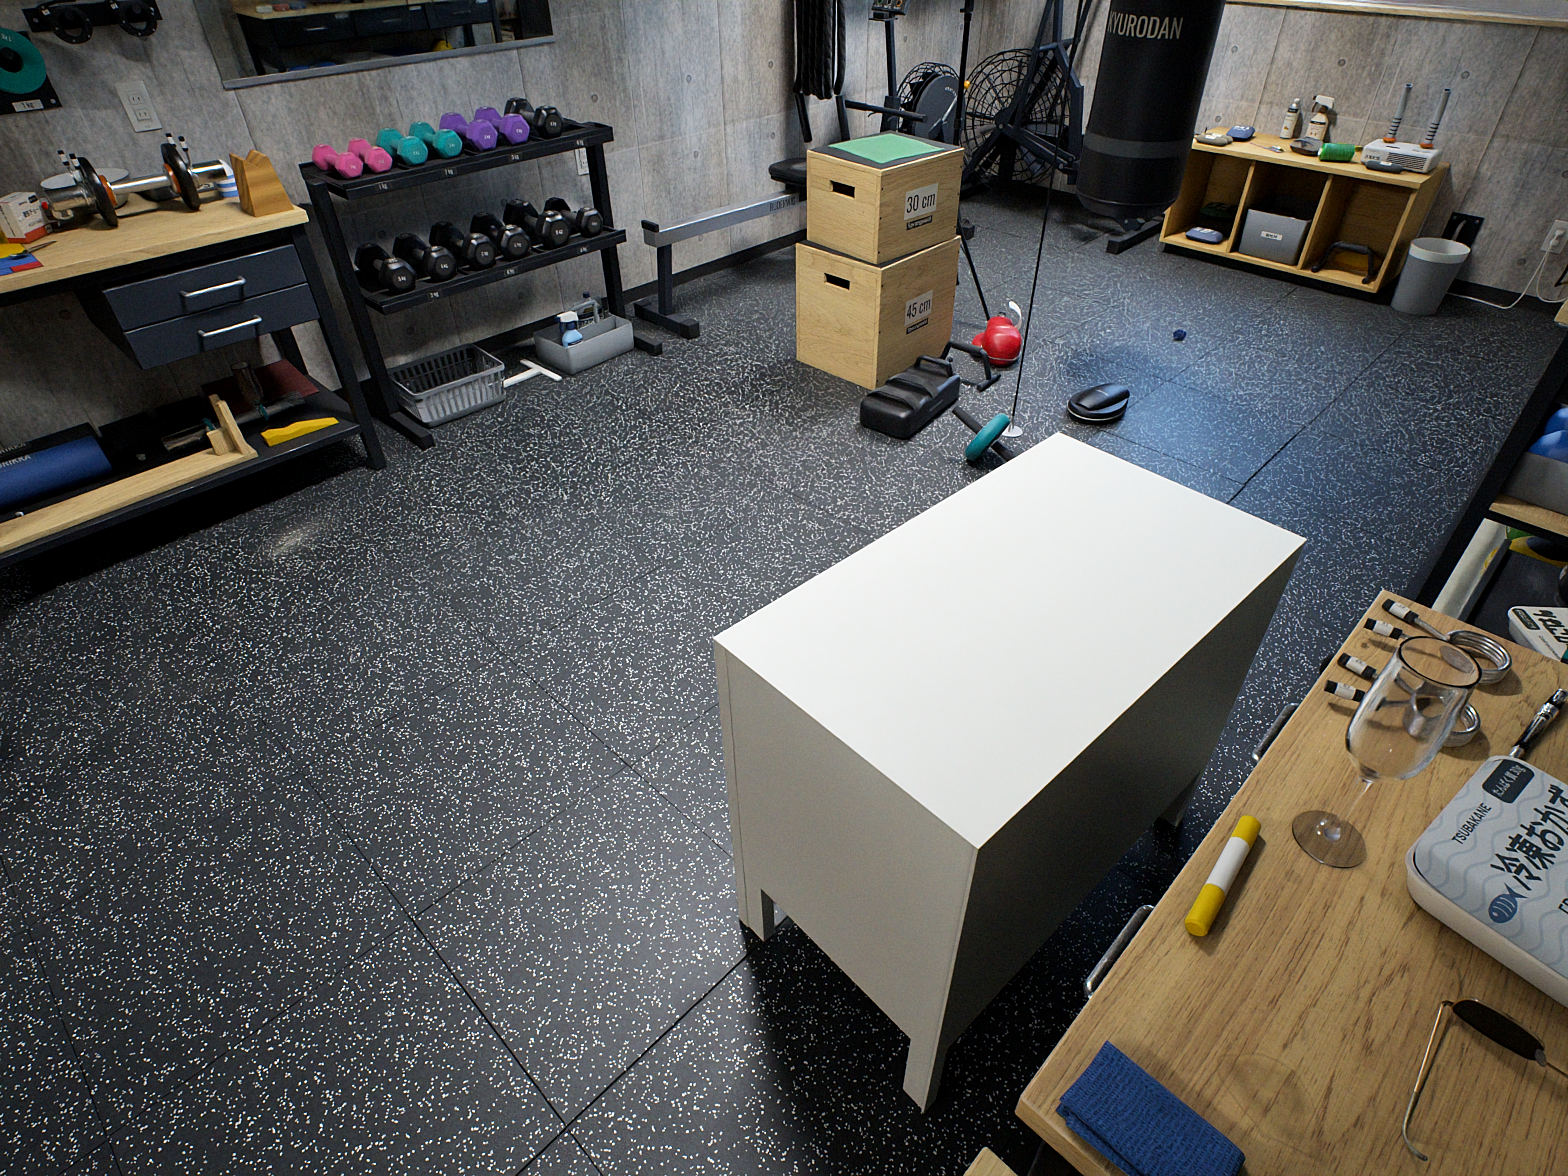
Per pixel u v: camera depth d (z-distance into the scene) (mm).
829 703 1097
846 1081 1416
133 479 2471
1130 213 3009
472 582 2405
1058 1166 641
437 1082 1420
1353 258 3975
